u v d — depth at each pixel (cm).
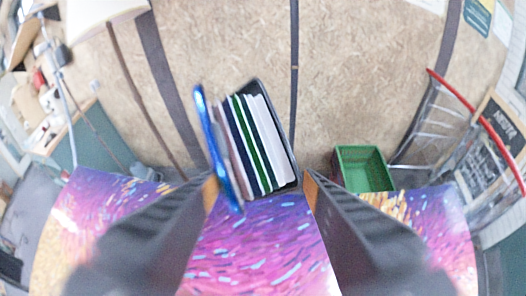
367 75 77.0
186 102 100.3
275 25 66.1
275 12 61.6
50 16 33.3
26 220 81.7
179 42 72.9
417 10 43.9
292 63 56.7
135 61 79.2
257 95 16.6
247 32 69.4
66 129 70.2
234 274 34.7
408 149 111.9
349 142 113.1
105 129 109.8
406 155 117.2
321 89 87.4
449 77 61.8
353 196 8.2
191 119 110.0
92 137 96.0
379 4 49.4
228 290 31.7
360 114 95.5
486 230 46.6
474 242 53.2
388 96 83.3
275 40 71.3
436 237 29.9
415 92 76.9
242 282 33.1
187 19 64.4
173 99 98.2
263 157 14.3
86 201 49.1
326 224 8.2
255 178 13.0
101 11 29.3
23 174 157.2
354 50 69.0
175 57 79.0
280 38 70.4
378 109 90.9
